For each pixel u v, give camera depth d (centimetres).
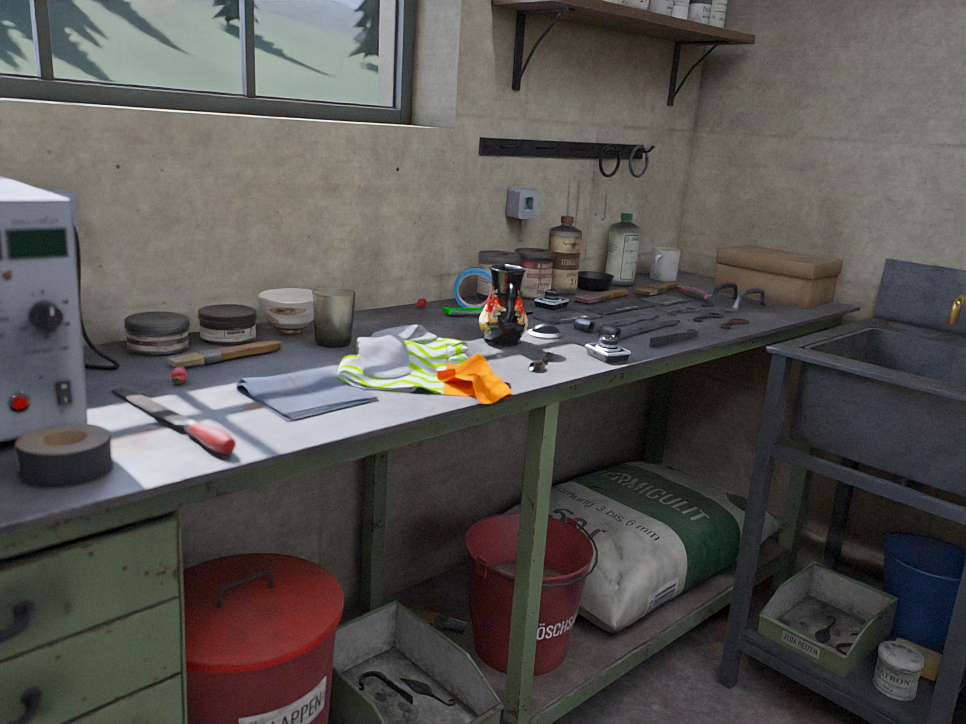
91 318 143.5
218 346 147.4
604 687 201.9
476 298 200.0
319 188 168.4
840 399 178.7
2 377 96.4
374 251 181.9
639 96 233.2
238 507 173.8
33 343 97.7
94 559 93.6
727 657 203.5
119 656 98.9
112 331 146.5
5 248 93.3
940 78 205.4
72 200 132.2
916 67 208.9
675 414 276.0
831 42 222.7
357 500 196.6
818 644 189.0
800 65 229.5
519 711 162.4
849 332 201.9
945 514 162.4
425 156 185.3
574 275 212.3
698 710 196.5
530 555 152.8
